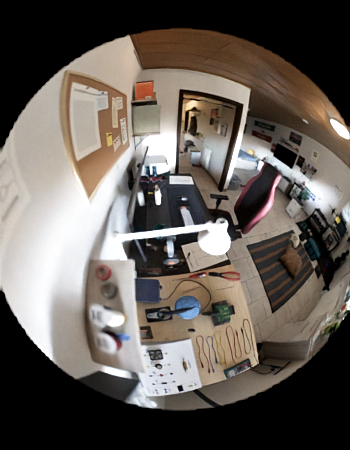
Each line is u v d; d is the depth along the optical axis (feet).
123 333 0.630
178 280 2.090
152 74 2.519
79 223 0.969
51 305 0.310
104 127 1.255
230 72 1.997
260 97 3.727
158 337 1.307
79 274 0.816
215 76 2.748
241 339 1.203
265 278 4.349
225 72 2.138
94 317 0.584
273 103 3.581
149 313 1.583
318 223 6.000
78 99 0.421
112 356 0.410
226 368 0.750
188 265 2.505
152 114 2.830
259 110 7.138
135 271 2.299
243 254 5.345
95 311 0.626
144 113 2.745
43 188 0.442
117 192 2.255
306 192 6.379
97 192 1.401
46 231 0.486
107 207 1.750
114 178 2.061
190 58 1.385
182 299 1.693
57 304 0.378
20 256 0.183
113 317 0.541
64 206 0.728
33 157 0.257
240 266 4.907
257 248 5.541
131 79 1.609
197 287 1.995
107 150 1.551
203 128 10.011
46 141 0.333
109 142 1.564
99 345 0.403
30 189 0.304
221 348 1.130
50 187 0.523
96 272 0.951
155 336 1.315
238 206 4.504
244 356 0.888
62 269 0.594
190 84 3.242
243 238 6.021
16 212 0.180
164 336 1.332
